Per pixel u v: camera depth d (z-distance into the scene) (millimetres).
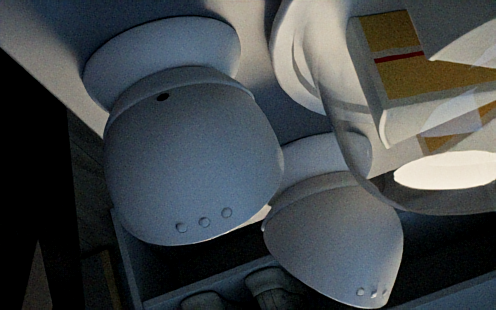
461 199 2647
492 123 859
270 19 824
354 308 2893
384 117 804
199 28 792
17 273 120
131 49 785
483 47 756
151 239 780
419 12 759
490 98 823
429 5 754
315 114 963
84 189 2702
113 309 2930
